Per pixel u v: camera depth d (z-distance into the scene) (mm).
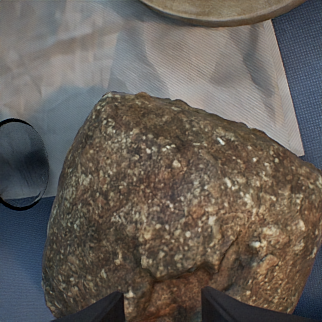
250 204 151
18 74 255
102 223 159
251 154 163
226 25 180
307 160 200
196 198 152
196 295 155
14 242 298
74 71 238
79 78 238
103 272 158
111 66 228
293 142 200
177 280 156
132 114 176
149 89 223
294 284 161
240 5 166
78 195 172
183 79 214
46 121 255
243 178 155
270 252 151
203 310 96
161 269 146
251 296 151
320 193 162
